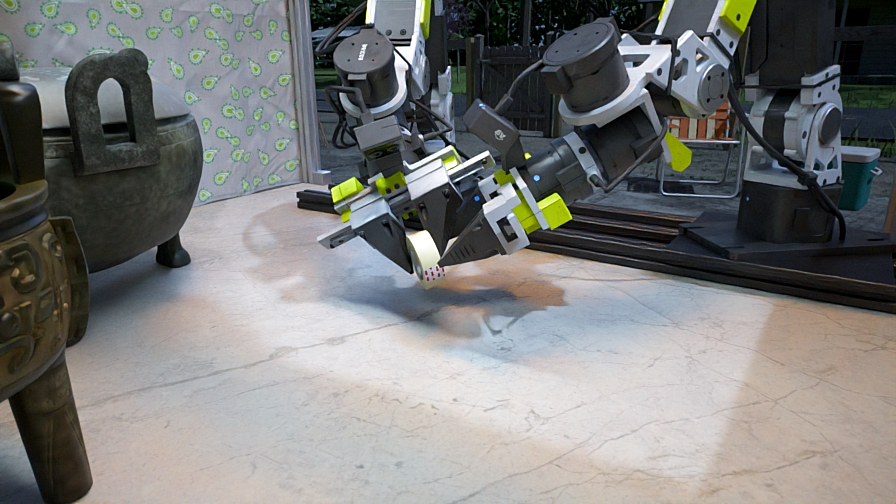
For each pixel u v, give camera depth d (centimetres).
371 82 60.0
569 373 51.2
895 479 38.0
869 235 73.4
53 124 51.3
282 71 124.2
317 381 50.3
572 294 68.4
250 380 50.6
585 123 50.7
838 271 64.2
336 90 60.3
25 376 30.5
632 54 53.9
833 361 52.8
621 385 49.3
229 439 42.7
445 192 59.0
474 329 59.8
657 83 50.8
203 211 108.0
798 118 65.4
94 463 40.3
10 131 32.8
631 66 58.1
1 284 28.2
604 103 49.8
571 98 50.6
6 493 37.6
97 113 50.9
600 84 48.8
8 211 28.7
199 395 48.4
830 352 54.4
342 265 78.8
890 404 46.2
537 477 38.5
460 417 45.1
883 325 59.8
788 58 64.6
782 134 67.2
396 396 48.0
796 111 65.7
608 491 37.2
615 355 54.3
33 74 53.5
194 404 47.1
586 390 48.6
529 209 50.1
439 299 67.3
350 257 82.0
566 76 48.7
